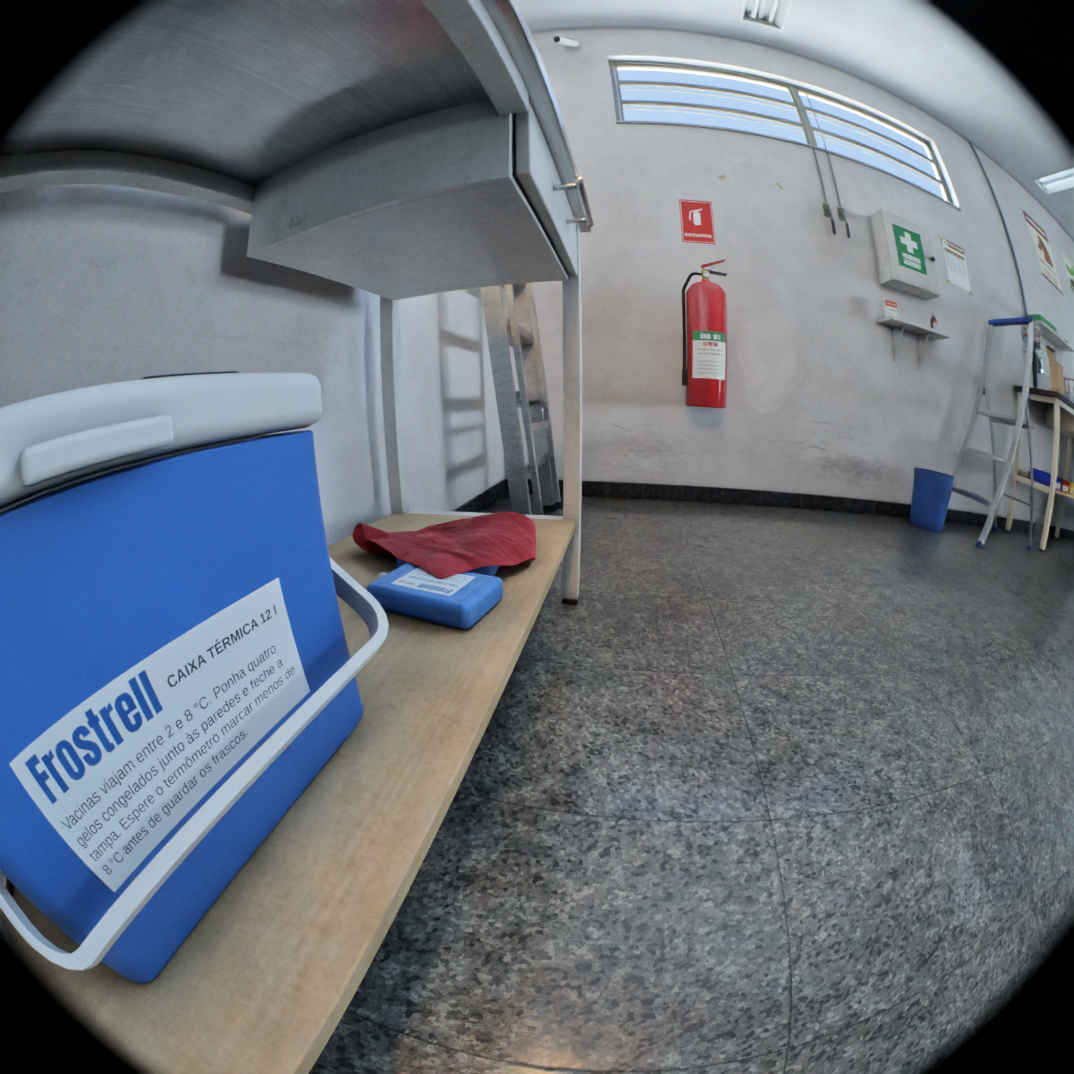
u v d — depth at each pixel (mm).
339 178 365
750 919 261
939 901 161
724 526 1533
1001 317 1095
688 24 911
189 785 142
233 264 474
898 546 1262
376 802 237
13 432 59
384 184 361
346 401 851
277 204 388
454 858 366
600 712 605
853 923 206
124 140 117
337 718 279
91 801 80
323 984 105
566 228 580
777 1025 124
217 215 402
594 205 1591
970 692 470
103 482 110
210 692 168
